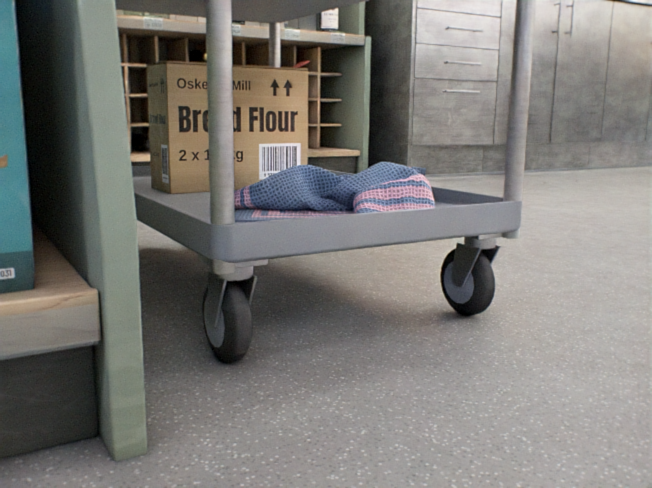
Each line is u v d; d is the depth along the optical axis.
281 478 0.514
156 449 0.556
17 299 0.490
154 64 1.081
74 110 0.545
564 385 0.698
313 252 0.715
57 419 0.555
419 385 0.694
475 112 3.022
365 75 2.869
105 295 0.508
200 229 0.689
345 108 3.026
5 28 0.487
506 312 0.955
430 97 2.874
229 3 0.625
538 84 3.197
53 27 0.599
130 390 0.531
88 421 0.569
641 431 0.597
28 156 0.862
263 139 1.152
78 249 0.588
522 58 0.831
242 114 1.122
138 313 0.524
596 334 0.863
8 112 0.497
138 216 0.908
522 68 0.833
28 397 0.540
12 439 0.539
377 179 0.877
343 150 2.952
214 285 0.720
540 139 3.271
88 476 0.514
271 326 0.880
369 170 0.884
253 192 0.870
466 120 3.003
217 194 0.653
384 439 0.577
